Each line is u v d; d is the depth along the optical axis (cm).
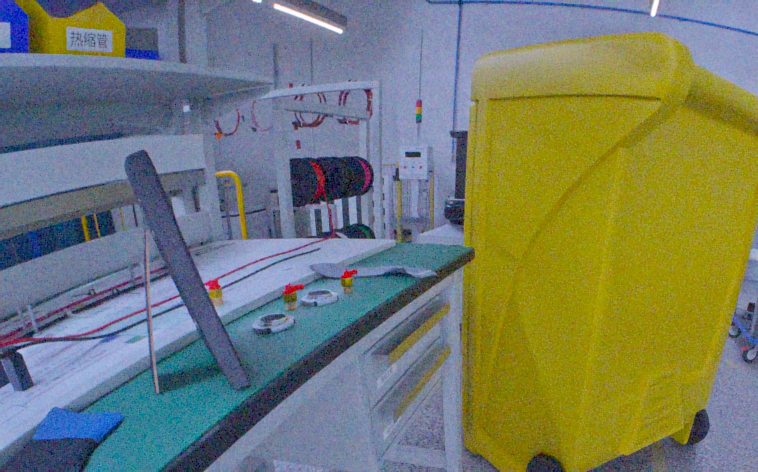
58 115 61.4
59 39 34.1
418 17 406.5
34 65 31.8
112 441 31.5
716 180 118.2
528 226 114.0
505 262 125.7
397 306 70.2
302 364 47.3
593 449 141.1
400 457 139.4
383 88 455.7
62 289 64.2
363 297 67.1
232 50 415.9
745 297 374.2
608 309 113.3
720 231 132.2
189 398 38.3
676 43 68.8
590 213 100.5
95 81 47.4
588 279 108.3
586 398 125.8
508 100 102.4
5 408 31.0
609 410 136.6
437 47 427.6
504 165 112.1
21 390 33.8
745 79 424.3
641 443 153.5
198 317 34.2
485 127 109.8
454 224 253.3
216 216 102.2
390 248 101.6
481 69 102.6
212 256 86.8
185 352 46.9
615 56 76.1
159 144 76.1
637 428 148.3
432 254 97.5
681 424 167.0
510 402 150.4
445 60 436.6
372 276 78.0
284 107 99.4
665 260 121.7
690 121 99.6
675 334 144.1
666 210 111.4
